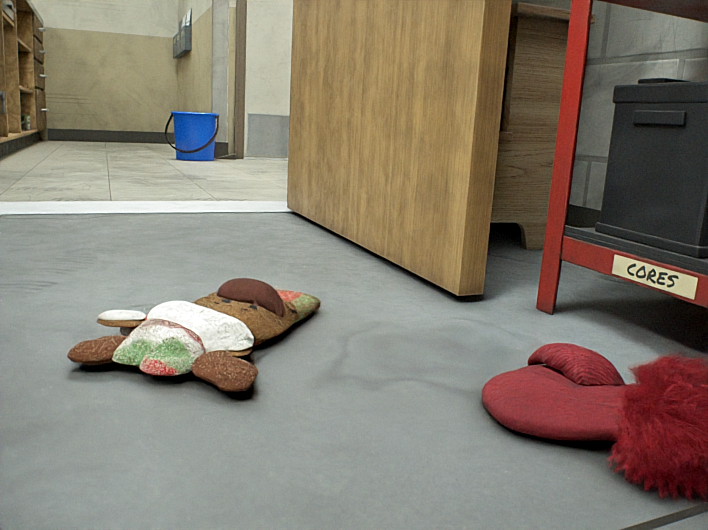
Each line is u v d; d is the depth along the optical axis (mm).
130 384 562
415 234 995
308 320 775
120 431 477
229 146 3753
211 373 552
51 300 794
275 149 3860
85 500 388
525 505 411
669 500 423
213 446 464
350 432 498
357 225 1221
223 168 3017
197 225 1403
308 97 1475
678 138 707
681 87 698
